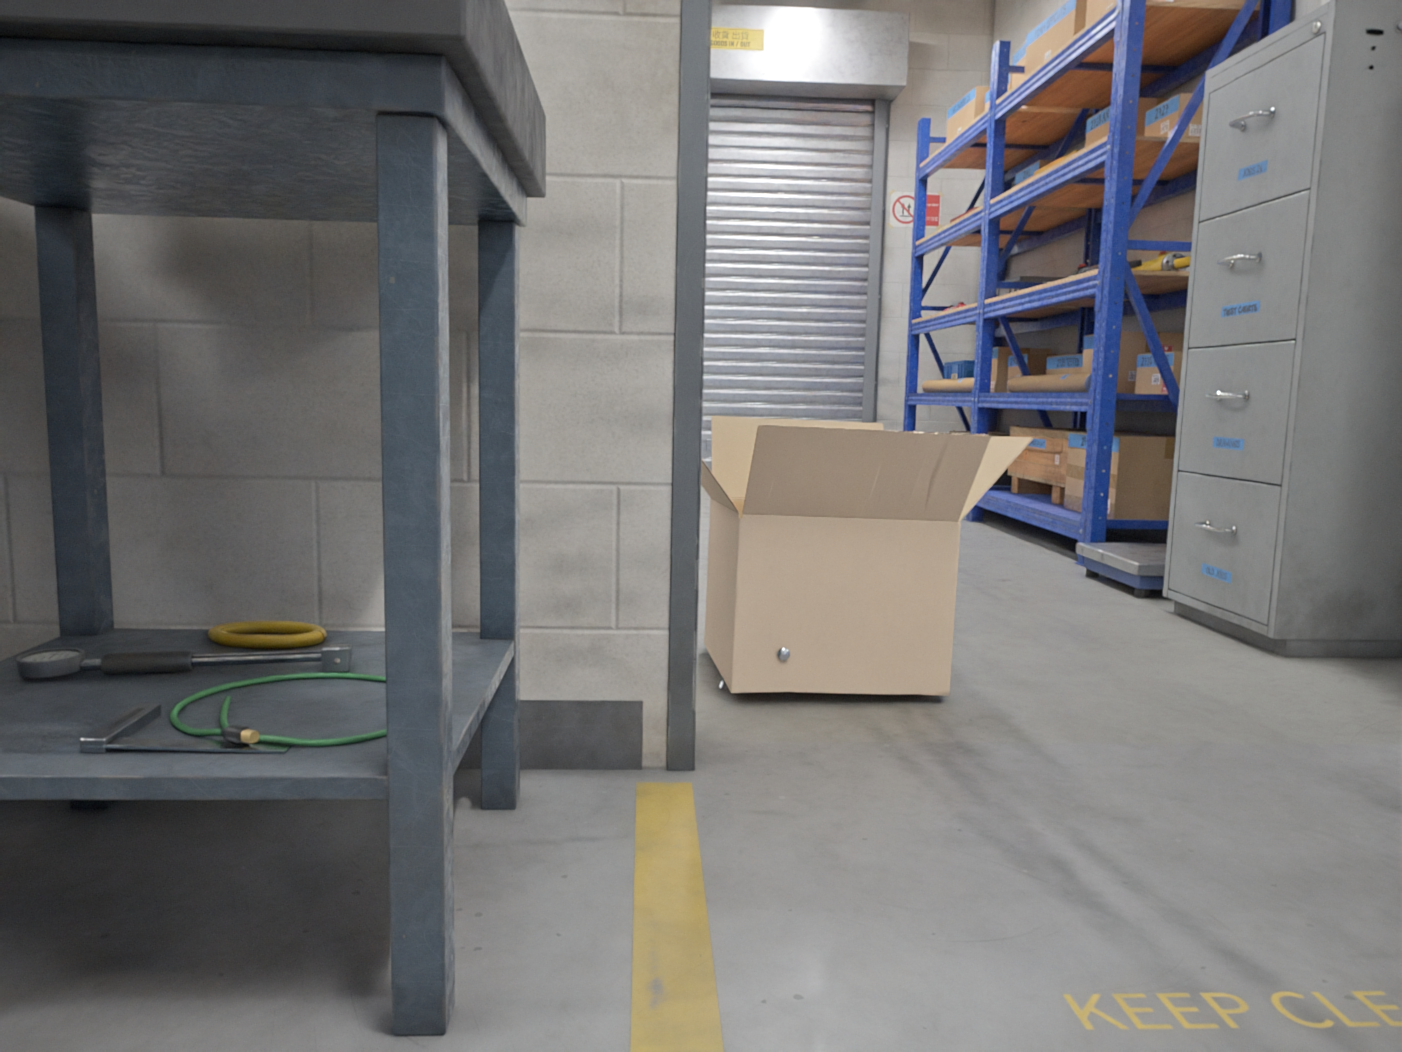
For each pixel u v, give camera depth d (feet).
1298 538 7.043
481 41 2.526
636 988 2.994
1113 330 10.563
